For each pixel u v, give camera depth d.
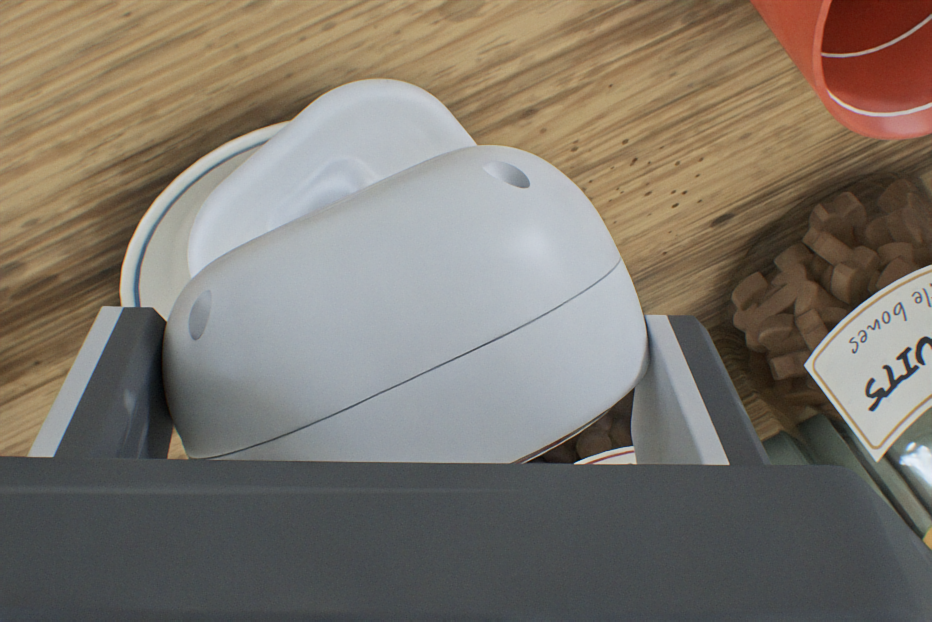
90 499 0.130
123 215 0.385
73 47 0.345
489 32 0.390
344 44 0.375
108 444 0.162
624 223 0.462
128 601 0.118
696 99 0.437
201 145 0.379
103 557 0.123
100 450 0.160
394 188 0.183
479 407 0.176
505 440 0.178
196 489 0.132
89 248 0.388
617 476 0.137
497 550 0.127
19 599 0.118
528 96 0.411
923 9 0.405
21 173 0.364
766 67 0.439
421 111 0.273
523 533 0.129
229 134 0.381
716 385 0.180
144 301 0.391
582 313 0.181
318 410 0.174
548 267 0.179
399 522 0.130
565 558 0.126
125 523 0.128
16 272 0.384
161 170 0.380
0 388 0.409
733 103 0.444
